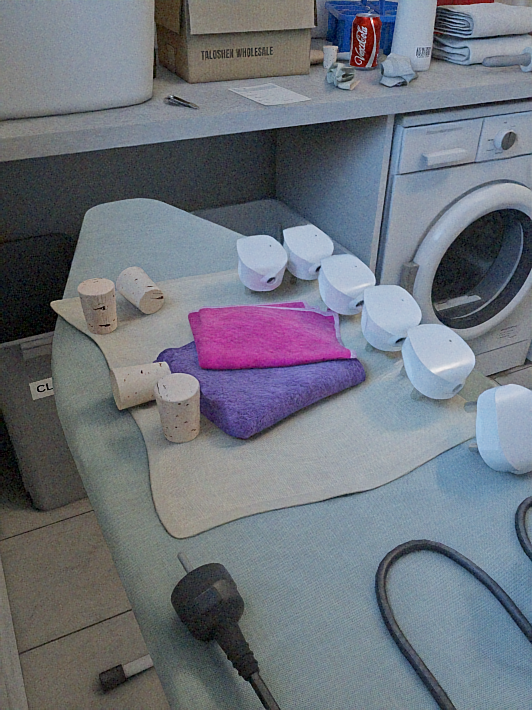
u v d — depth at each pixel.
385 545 0.413
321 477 0.459
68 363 0.568
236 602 0.348
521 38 1.584
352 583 0.390
